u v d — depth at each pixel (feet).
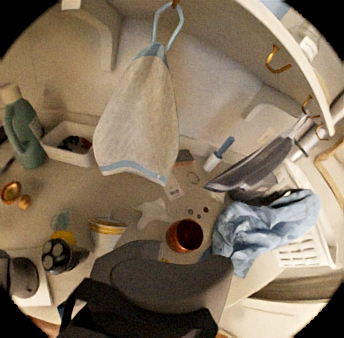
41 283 0.410
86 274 0.639
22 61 0.502
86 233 0.832
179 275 0.183
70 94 1.057
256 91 1.160
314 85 0.296
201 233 0.902
